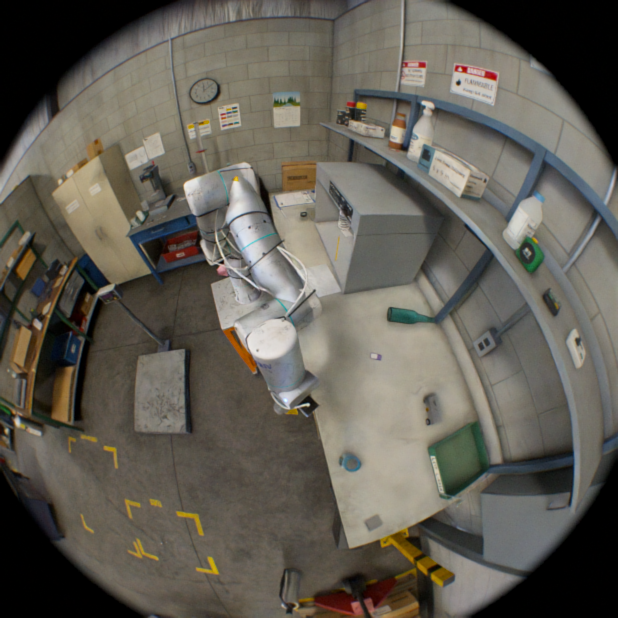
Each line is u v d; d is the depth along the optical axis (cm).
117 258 192.9
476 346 70.7
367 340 92.3
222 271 232.4
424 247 86.7
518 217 29.4
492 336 61.7
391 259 90.0
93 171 97.0
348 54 78.0
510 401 54.1
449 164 44.3
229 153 179.6
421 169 56.7
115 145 107.4
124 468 111.3
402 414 74.1
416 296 106.1
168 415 140.4
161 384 154.4
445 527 71.6
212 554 80.2
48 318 101.9
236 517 106.0
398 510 52.0
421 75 44.7
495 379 63.9
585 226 15.2
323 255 121.5
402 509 52.1
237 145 174.2
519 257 31.7
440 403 75.2
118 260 195.9
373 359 87.4
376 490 58.0
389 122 89.0
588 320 19.0
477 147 45.6
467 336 81.4
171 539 80.5
